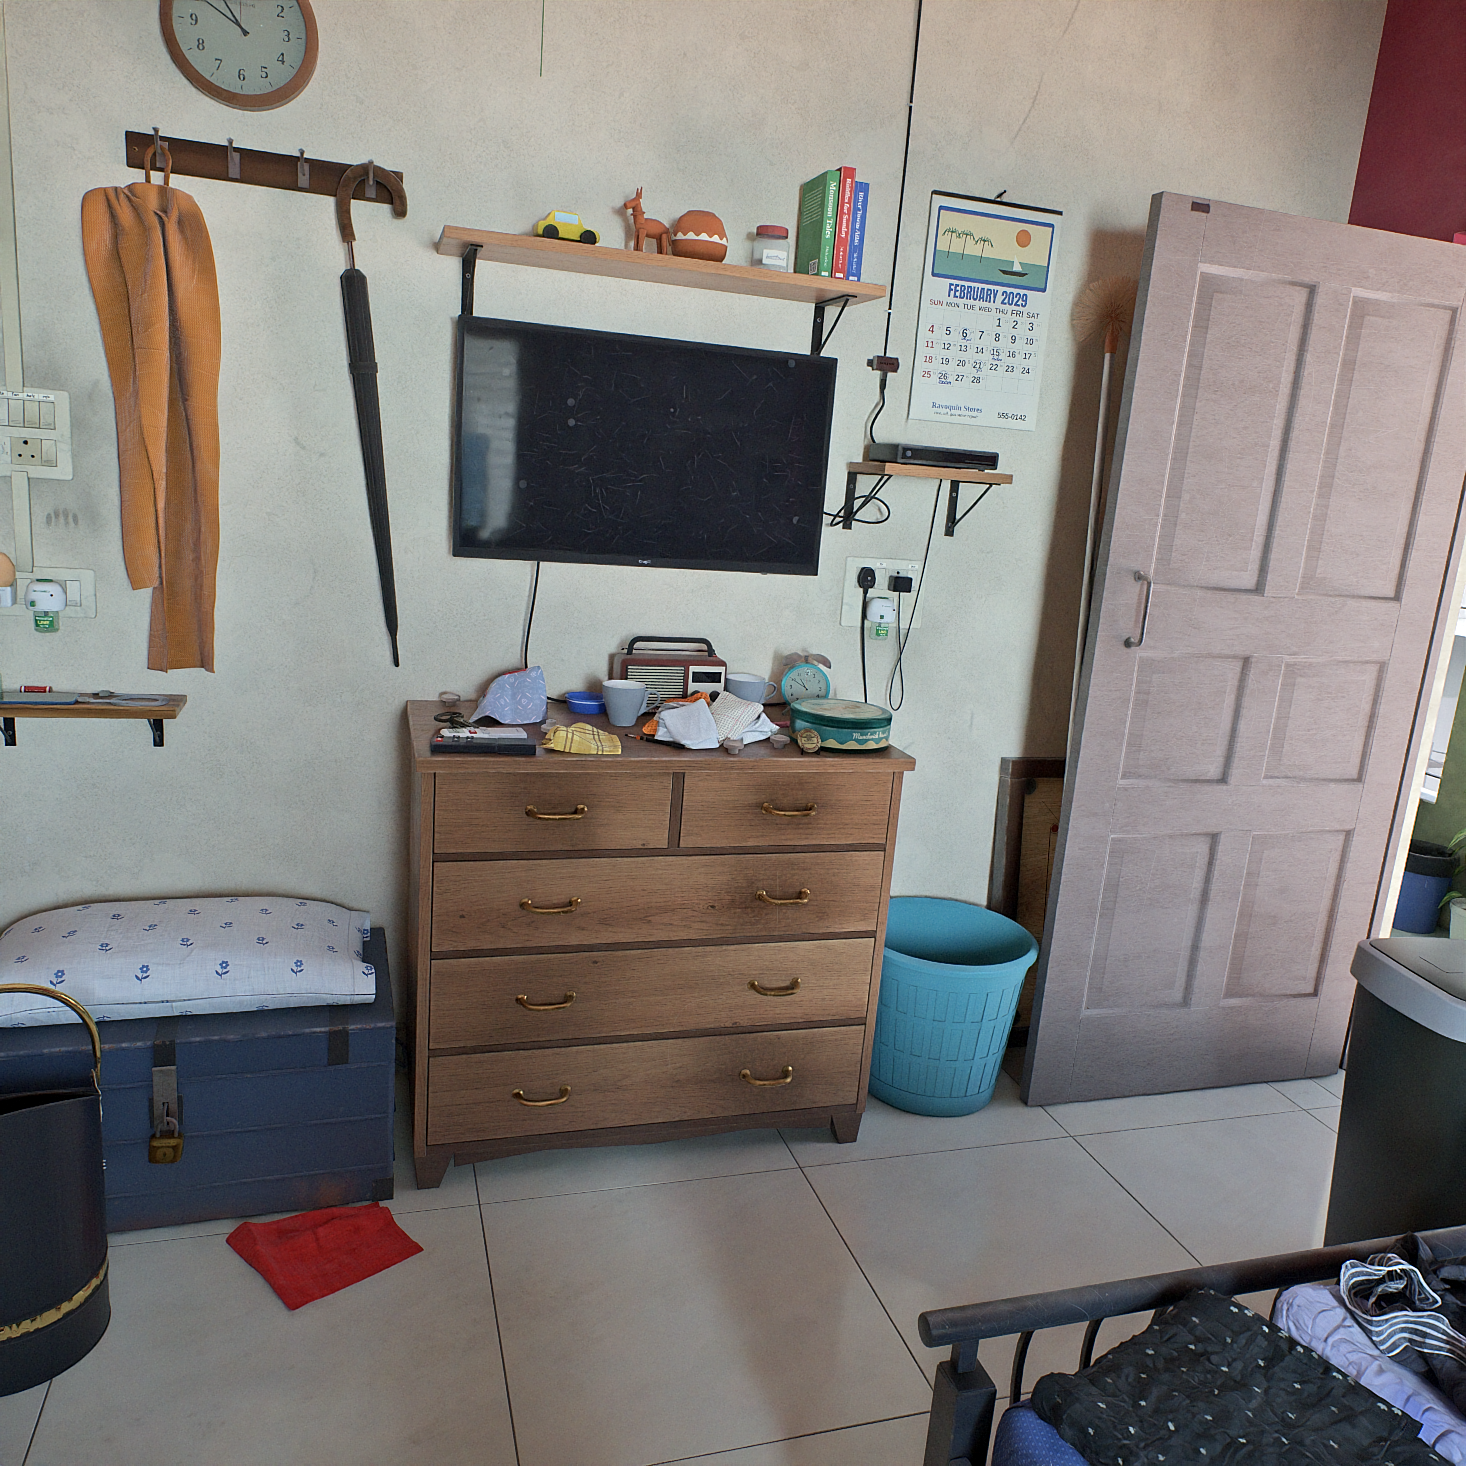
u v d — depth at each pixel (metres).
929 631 2.590
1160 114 2.466
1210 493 2.286
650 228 2.104
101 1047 1.812
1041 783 2.729
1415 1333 1.111
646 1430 1.598
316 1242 1.894
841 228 2.160
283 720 2.224
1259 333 2.235
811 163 2.274
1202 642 2.358
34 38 1.865
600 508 2.230
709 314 2.284
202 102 1.953
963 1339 1.132
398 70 2.027
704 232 2.112
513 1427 1.587
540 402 2.152
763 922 2.142
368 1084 1.967
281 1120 1.932
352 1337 1.720
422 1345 1.716
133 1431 1.530
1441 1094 1.800
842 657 2.541
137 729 2.151
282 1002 1.946
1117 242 2.505
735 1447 1.583
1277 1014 2.662
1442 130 2.430
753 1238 2.015
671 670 2.302
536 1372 1.683
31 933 1.962
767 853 2.115
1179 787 2.427
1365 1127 1.950
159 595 2.045
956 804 2.716
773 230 2.157
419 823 1.942
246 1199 1.945
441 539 2.233
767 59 2.205
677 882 2.071
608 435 2.202
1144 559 2.271
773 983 2.179
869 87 2.273
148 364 1.937
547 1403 1.630
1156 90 2.451
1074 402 2.564
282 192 2.018
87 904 2.083
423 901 1.941
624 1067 2.127
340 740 2.264
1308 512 2.361
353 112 2.022
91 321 1.979
